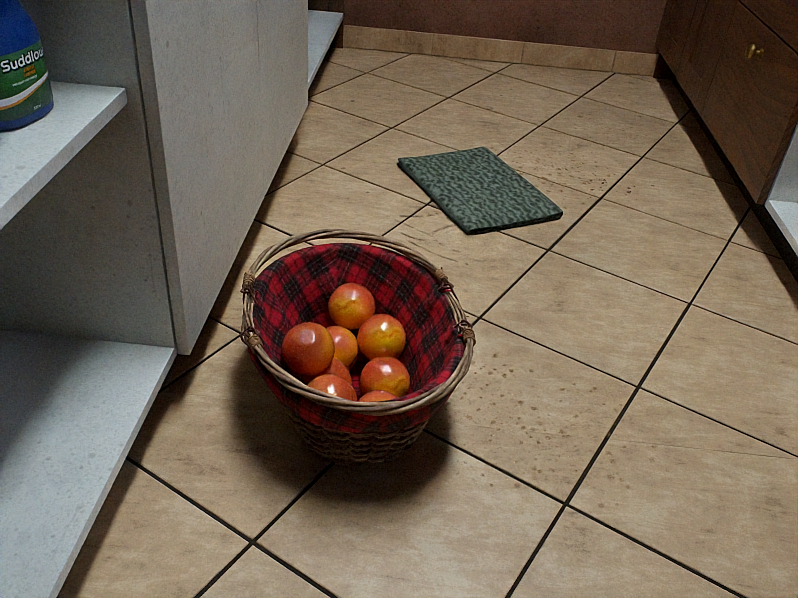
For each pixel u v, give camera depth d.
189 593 0.902
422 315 1.180
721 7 1.953
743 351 1.361
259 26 1.304
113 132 0.892
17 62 0.723
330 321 1.265
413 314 1.200
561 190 1.829
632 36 2.493
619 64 2.546
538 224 1.685
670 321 1.421
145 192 0.936
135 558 0.936
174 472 1.049
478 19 2.500
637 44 2.507
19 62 0.726
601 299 1.464
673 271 1.565
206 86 1.041
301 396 0.951
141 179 0.926
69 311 1.058
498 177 1.810
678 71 2.225
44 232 0.983
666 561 0.986
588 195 1.817
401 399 0.957
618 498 1.066
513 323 1.382
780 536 1.032
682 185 1.897
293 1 1.571
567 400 1.224
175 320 1.055
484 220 1.639
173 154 0.936
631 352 1.337
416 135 2.034
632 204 1.795
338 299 1.197
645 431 1.178
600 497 1.065
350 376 1.136
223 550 0.953
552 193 1.812
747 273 1.579
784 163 1.549
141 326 1.064
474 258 1.553
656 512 1.050
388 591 0.923
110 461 0.906
